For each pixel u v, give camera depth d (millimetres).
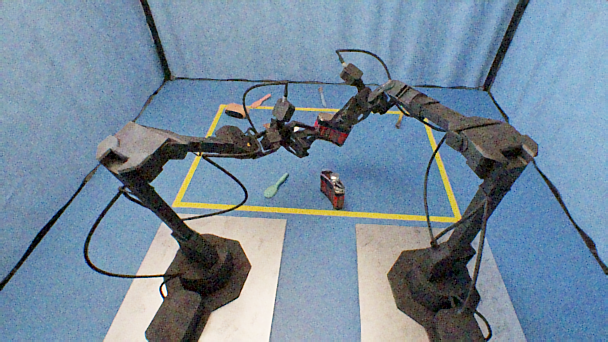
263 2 1314
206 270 733
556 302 772
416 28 1333
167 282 789
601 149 873
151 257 849
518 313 753
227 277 783
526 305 767
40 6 875
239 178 1074
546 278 816
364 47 1404
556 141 1028
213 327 721
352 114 814
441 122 599
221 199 1007
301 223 940
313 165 1120
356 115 825
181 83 1536
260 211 972
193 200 1004
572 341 710
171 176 1081
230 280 793
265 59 1486
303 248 879
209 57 1487
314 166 1116
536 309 760
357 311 756
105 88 1148
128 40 1273
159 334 660
